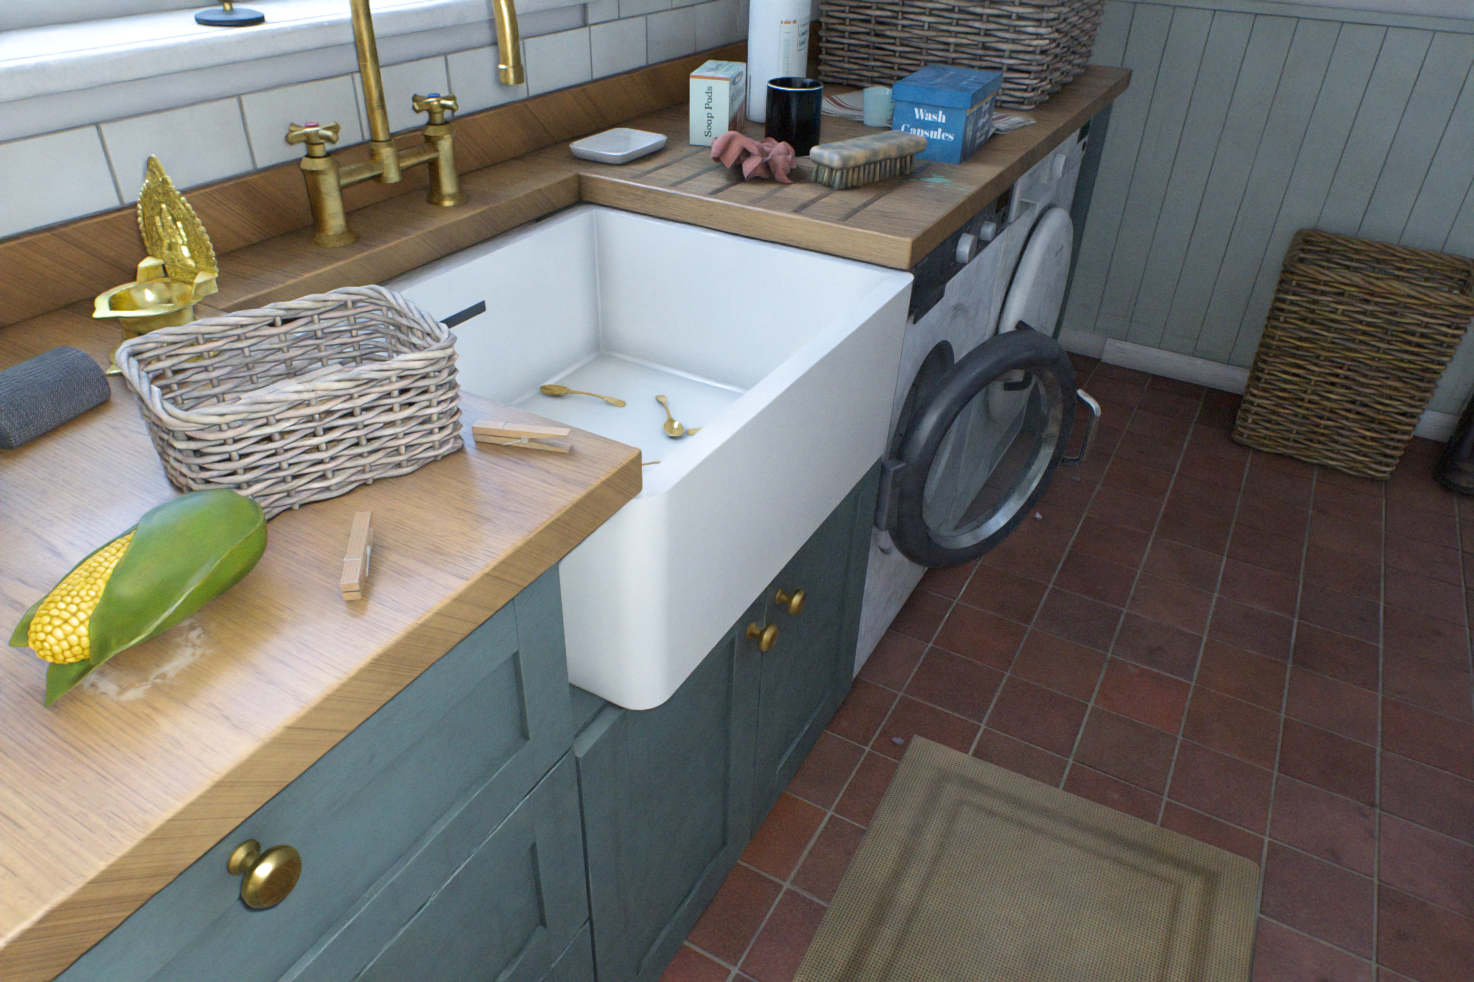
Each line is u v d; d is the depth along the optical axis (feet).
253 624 1.883
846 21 6.016
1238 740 5.757
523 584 2.184
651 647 2.841
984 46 6.333
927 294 4.657
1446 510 7.885
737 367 4.490
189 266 2.763
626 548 2.626
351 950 2.173
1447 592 6.996
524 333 4.293
